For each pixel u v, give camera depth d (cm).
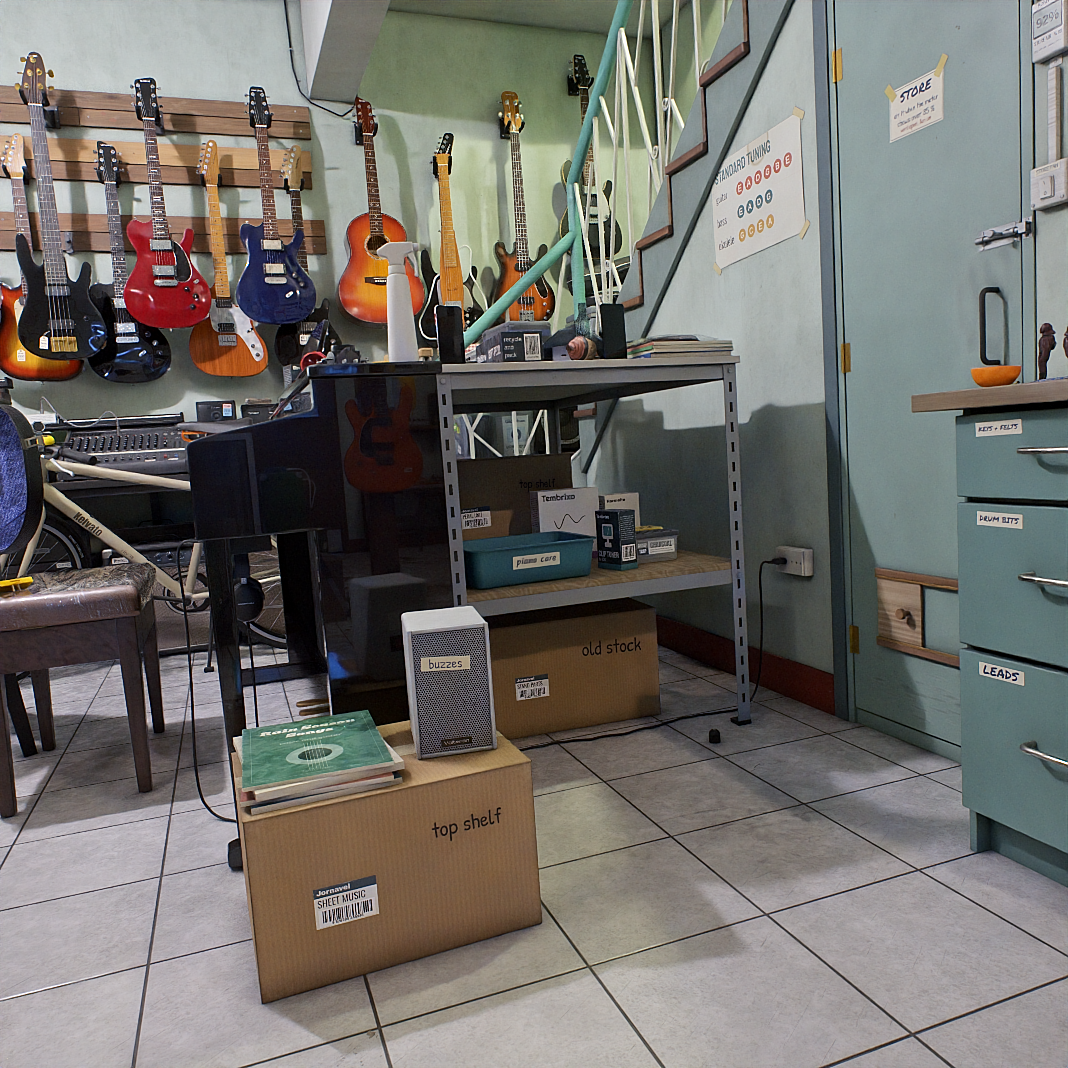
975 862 146.3
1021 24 156.8
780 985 117.3
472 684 137.9
